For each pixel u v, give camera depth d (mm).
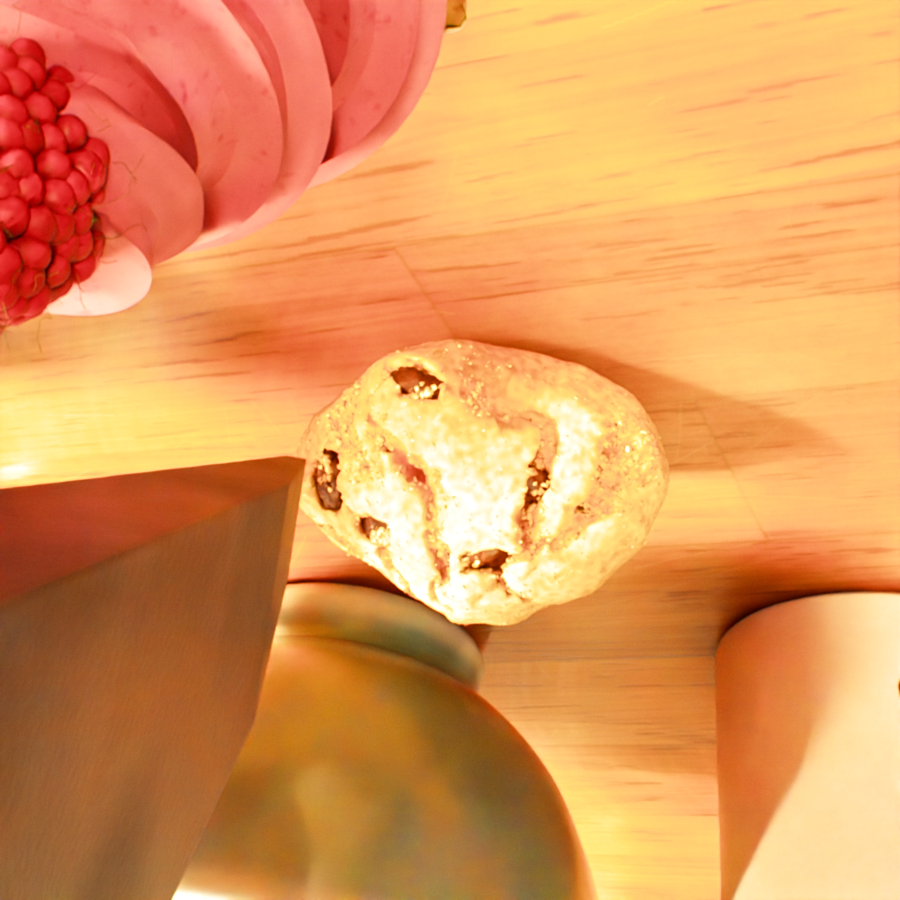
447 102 205
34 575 67
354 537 244
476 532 232
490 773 288
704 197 212
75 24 118
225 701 105
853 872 272
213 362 263
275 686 289
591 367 248
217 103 125
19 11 117
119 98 122
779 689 293
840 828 275
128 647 80
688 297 230
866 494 266
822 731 284
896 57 187
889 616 288
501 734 300
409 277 236
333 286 241
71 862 79
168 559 83
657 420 258
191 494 97
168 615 86
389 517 236
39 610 66
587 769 387
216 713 103
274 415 274
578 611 318
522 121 205
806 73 191
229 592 99
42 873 75
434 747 284
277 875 260
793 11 184
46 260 113
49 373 274
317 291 242
